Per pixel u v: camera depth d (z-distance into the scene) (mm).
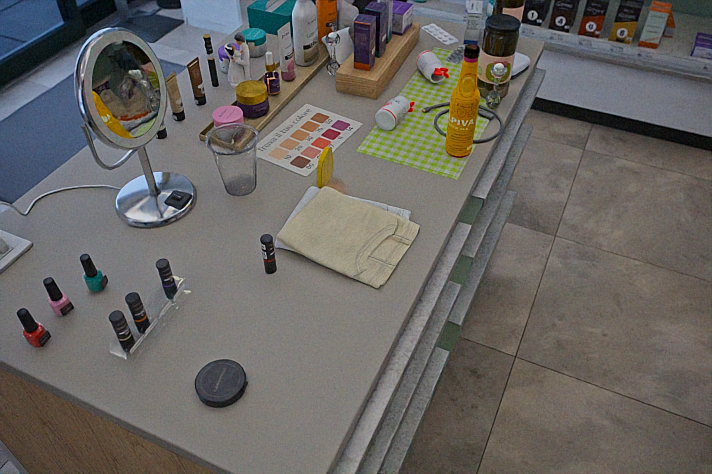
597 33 2589
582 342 2010
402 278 1014
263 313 963
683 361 1958
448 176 1200
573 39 2619
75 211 1132
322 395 861
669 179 2598
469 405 1849
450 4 2837
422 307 1027
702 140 2720
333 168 1219
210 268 1031
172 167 1223
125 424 842
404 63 1510
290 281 1010
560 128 2861
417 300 1006
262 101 1319
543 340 2016
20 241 1064
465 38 1567
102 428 903
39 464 1275
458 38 1600
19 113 2949
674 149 2745
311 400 855
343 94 1411
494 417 1821
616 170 2641
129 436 871
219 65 1505
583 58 2659
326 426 828
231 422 832
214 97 1403
